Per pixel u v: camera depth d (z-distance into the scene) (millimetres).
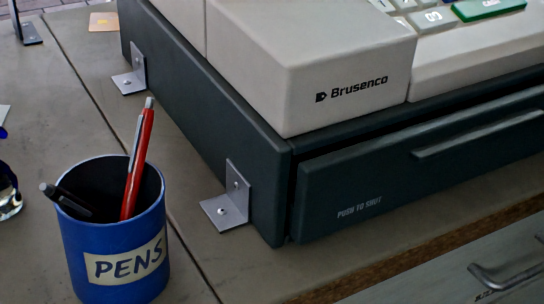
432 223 523
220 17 477
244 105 477
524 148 566
